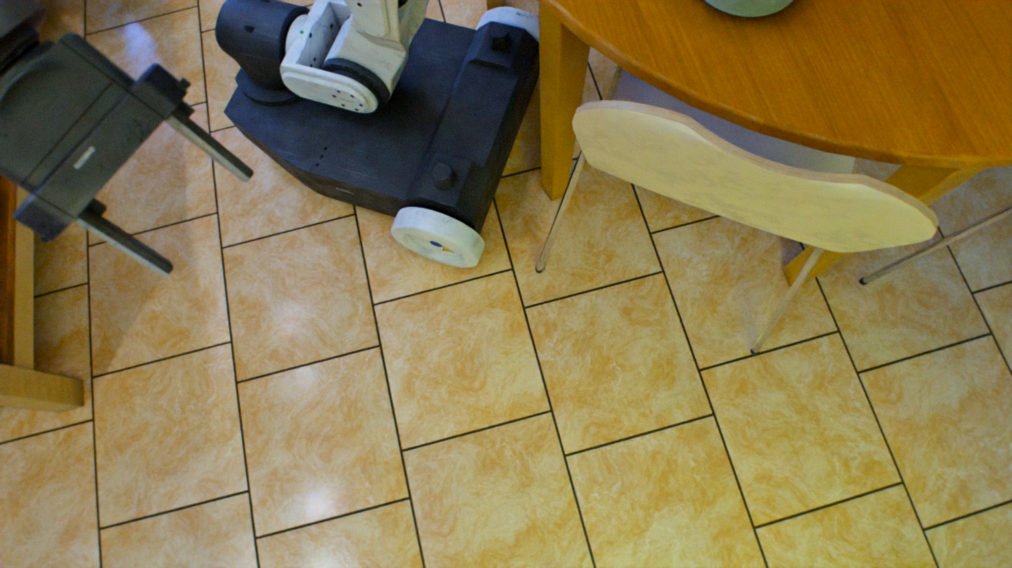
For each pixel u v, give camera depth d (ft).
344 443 4.084
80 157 1.051
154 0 5.369
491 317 4.329
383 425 4.114
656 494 3.917
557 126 3.530
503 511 3.916
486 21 4.437
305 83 3.826
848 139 1.984
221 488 4.015
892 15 2.137
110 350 4.344
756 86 2.059
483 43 4.241
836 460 3.942
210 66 5.111
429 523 3.907
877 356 4.147
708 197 2.421
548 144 3.839
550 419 4.090
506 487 3.962
